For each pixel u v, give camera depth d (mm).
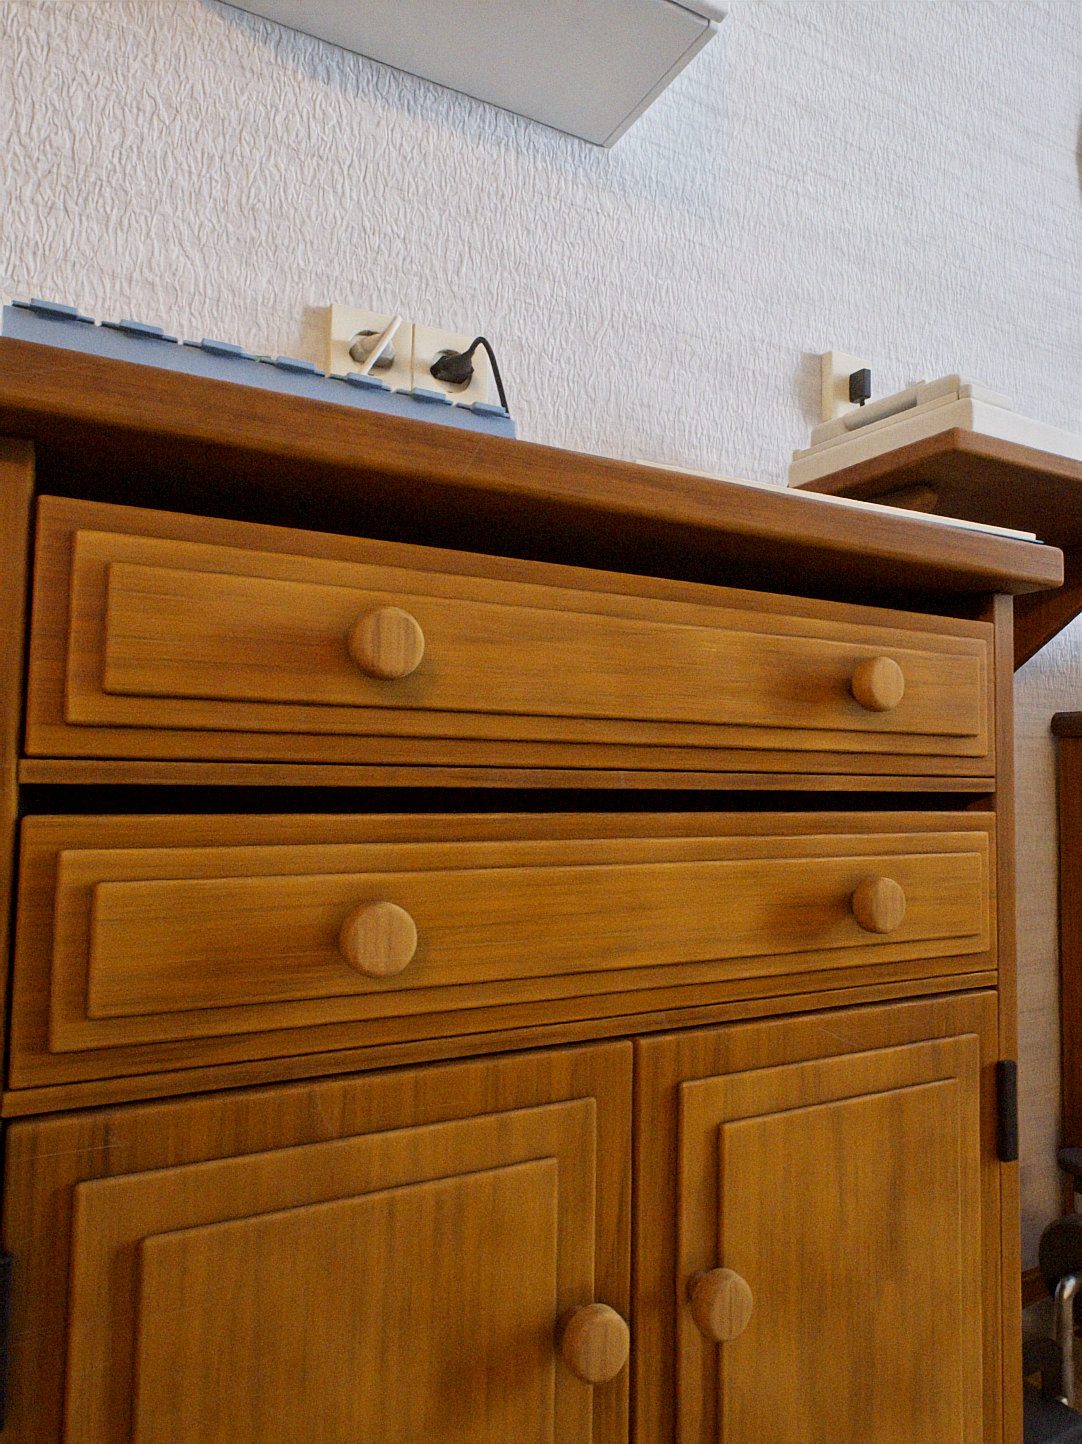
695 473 480
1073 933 1161
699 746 489
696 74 983
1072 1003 1158
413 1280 399
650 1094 468
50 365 332
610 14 762
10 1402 337
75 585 355
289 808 712
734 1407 474
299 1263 378
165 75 735
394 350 789
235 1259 367
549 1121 437
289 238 775
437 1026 418
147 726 365
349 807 734
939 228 1150
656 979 468
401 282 819
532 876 434
